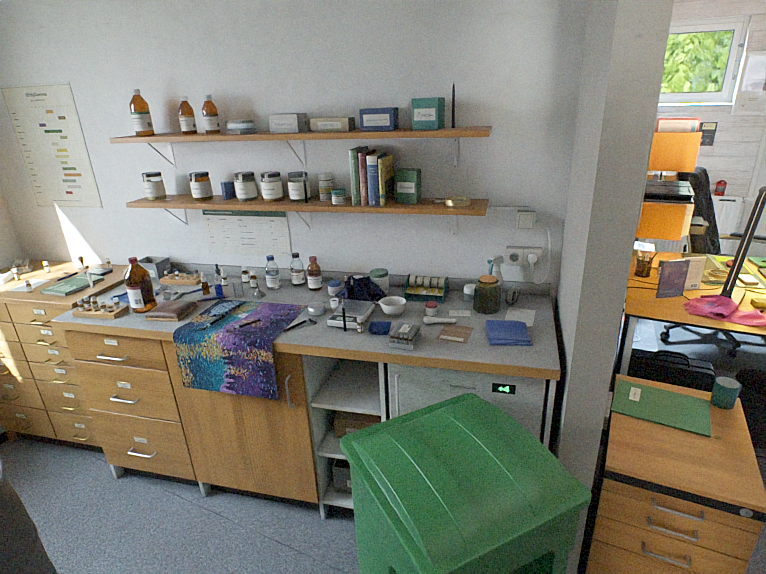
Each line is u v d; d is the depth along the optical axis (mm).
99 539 2041
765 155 4177
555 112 1761
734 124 4184
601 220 1273
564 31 1656
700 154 4377
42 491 2306
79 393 2318
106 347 1988
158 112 2159
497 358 1565
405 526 1132
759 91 4018
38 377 2350
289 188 2001
